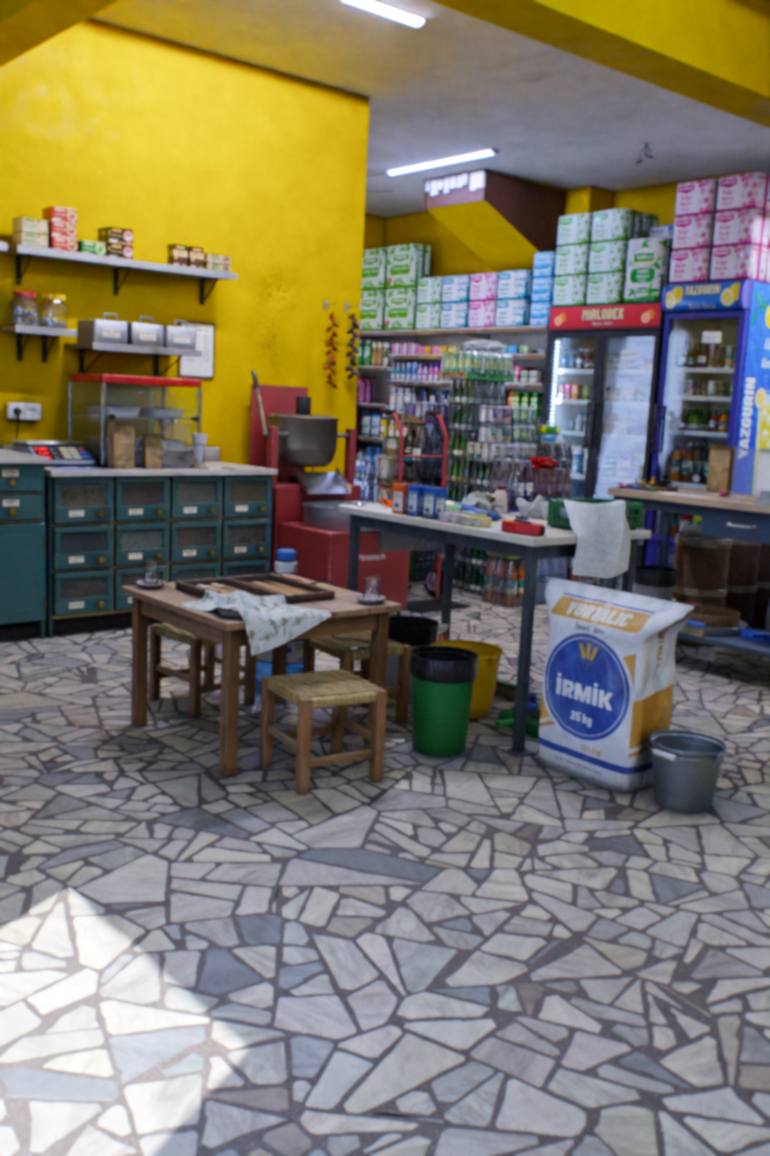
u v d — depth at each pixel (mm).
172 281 5794
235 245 6006
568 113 6582
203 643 3911
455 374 6748
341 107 6316
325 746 3663
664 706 3369
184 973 2188
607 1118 1801
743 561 5676
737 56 4534
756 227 7146
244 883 2606
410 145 7591
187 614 3384
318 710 4083
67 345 5441
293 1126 1744
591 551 3703
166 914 2433
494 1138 1738
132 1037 1963
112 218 5523
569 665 3451
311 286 6377
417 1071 1903
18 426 5309
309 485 5908
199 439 5390
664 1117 1811
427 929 2422
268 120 6017
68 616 5087
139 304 5692
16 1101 1774
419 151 7758
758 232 7163
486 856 2829
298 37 5432
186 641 3922
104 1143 1684
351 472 6206
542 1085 1882
